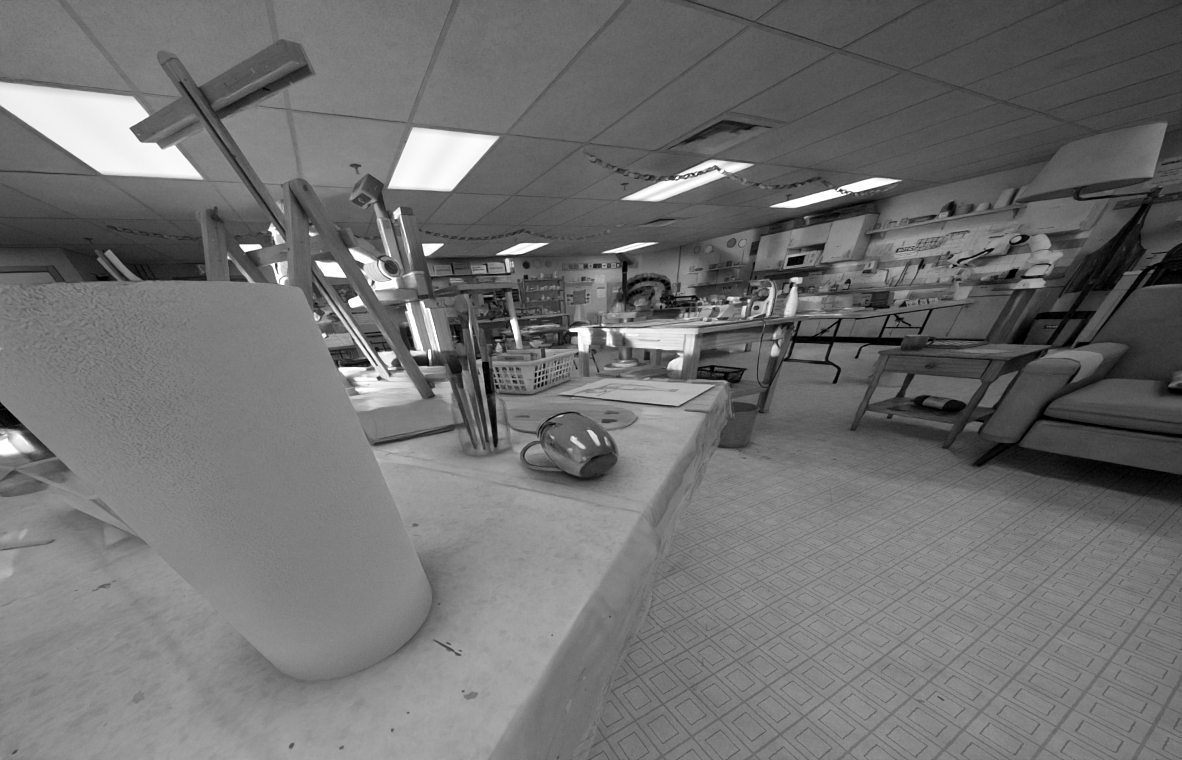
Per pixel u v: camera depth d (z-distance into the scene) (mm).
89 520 458
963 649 814
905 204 4721
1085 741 639
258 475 151
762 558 1141
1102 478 1426
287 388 150
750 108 2226
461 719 198
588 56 1648
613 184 3426
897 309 2852
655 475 457
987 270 4338
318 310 1239
